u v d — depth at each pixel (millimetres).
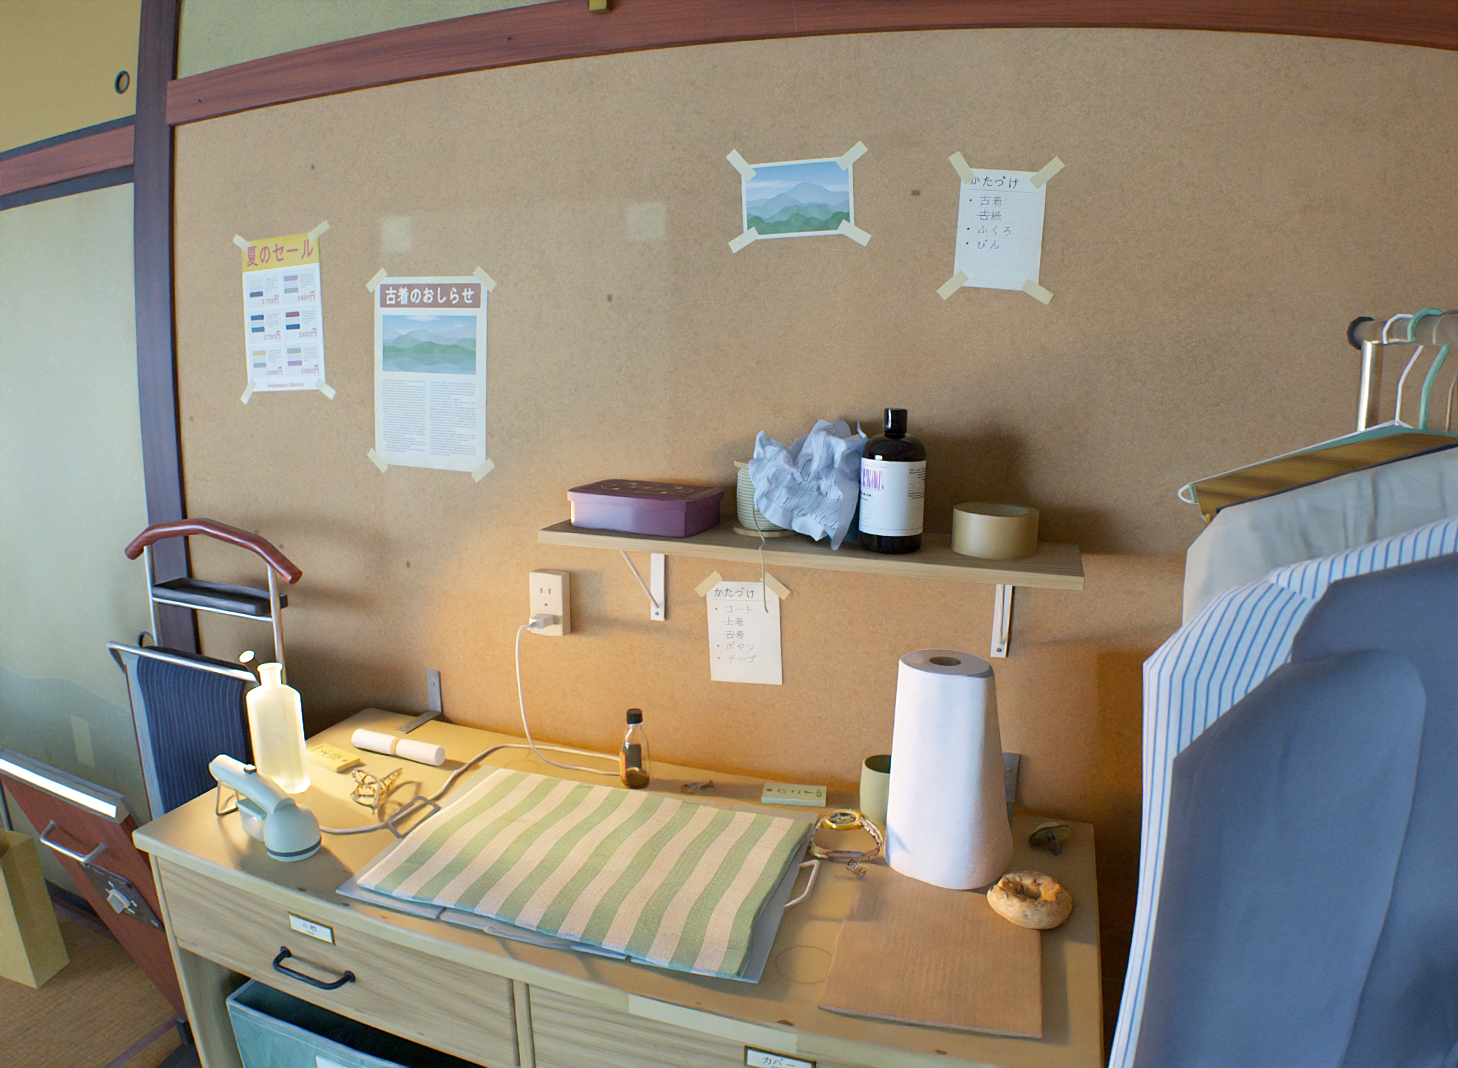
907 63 1122
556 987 877
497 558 1437
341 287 1451
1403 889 356
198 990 1145
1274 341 1039
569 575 1401
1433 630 340
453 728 1464
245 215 1495
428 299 1399
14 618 1940
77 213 1655
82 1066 1536
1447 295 957
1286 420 1049
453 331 1394
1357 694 353
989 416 1168
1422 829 347
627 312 1300
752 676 1331
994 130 1104
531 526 1408
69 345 1717
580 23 1226
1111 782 1192
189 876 1065
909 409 1199
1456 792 338
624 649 1392
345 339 1464
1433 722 342
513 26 1258
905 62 1123
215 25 1458
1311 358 1027
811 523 1132
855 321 1202
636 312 1296
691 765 1390
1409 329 680
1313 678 368
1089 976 860
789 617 1300
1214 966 381
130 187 1594
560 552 1399
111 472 1726
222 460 1598
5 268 1762
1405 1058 361
